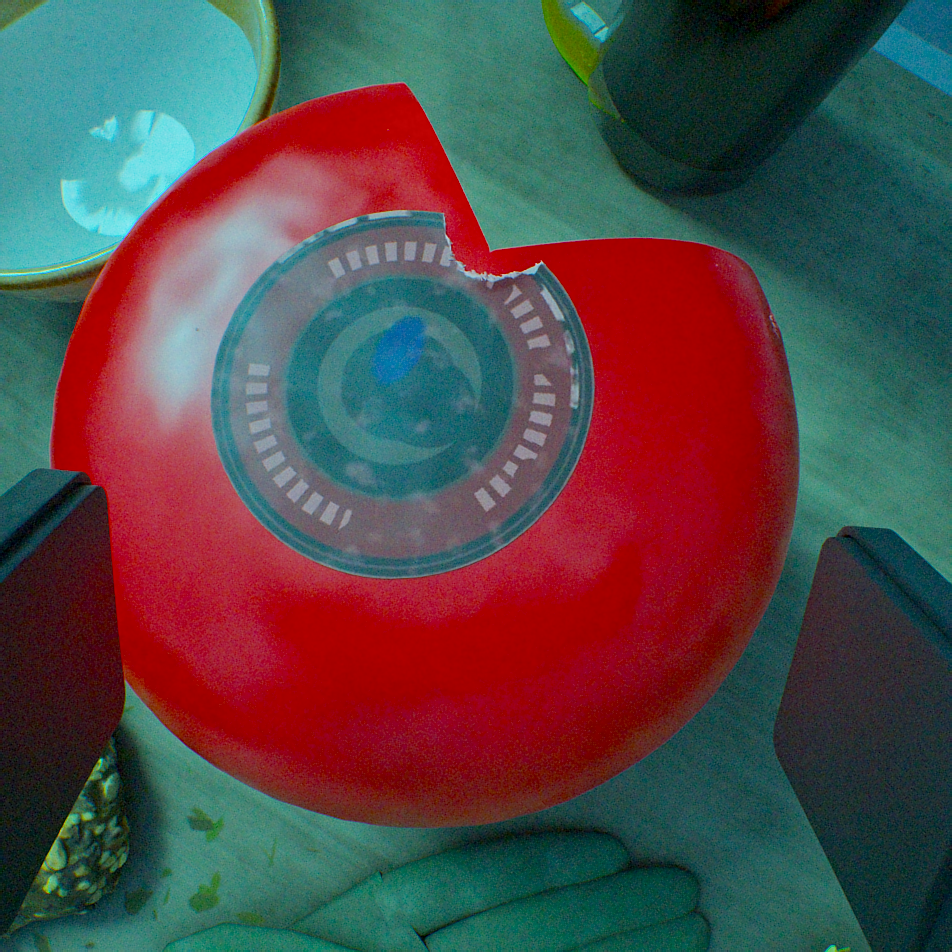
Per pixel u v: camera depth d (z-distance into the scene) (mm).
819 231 273
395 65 284
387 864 236
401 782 136
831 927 233
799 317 267
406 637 130
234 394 138
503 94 282
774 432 146
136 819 238
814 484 257
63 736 81
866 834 80
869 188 276
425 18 288
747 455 141
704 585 137
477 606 130
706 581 137
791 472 152
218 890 234
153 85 261
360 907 227
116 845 224
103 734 93
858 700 85
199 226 146
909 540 254
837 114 282
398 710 131
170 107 262
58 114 258
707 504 137
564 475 134
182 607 134
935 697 71
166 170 259
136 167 261
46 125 257
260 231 144
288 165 148
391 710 131
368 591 131
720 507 138
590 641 132
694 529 136
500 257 141
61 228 253
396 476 134
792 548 254
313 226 144
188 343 140
